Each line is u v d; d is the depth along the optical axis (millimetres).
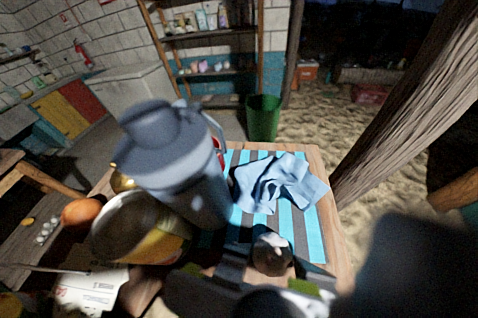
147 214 131
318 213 211
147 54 1824
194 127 104
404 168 1322
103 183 290
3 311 107
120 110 1921
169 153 87
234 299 82
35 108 1578
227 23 1371
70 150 2022
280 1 1268
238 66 1697
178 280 91
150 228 122
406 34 3099
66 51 1840
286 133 1839
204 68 1647
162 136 86
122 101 1788
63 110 1919
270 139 1551
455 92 156
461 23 119
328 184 247
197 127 104
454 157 1339
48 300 144
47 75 1791
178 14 1348
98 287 148
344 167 388
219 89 2117
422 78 178
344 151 1547
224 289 88
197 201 121
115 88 1638
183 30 1461
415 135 225
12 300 116
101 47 1788
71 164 1788
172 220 154
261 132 1442
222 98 2039
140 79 1512
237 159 301
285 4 1280
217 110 2394
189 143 92
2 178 599
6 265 87
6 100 1503
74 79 1993
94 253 109
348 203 462
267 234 171
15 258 748
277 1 1271
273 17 1379
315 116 2061
